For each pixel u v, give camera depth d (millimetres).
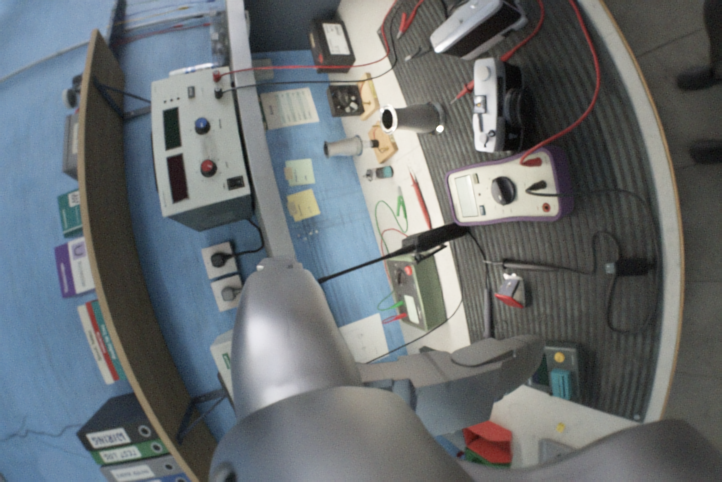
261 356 62
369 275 758
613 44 142
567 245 268
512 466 413
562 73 206
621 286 206
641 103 143
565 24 174
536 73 234
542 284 314
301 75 721
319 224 711
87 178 321
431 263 534
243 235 628
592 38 157
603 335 231
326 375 59
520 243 336
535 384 323
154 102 311
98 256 329
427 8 330
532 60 230
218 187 353
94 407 391
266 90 674
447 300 536
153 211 533
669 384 144
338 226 733
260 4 472
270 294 85
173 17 529
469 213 366
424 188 510
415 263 404
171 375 472
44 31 320
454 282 501
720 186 314
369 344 738
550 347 293
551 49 204
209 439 493
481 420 77
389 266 615
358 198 764
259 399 51
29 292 344
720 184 313
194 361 542
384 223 700
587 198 230
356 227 754
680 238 138
